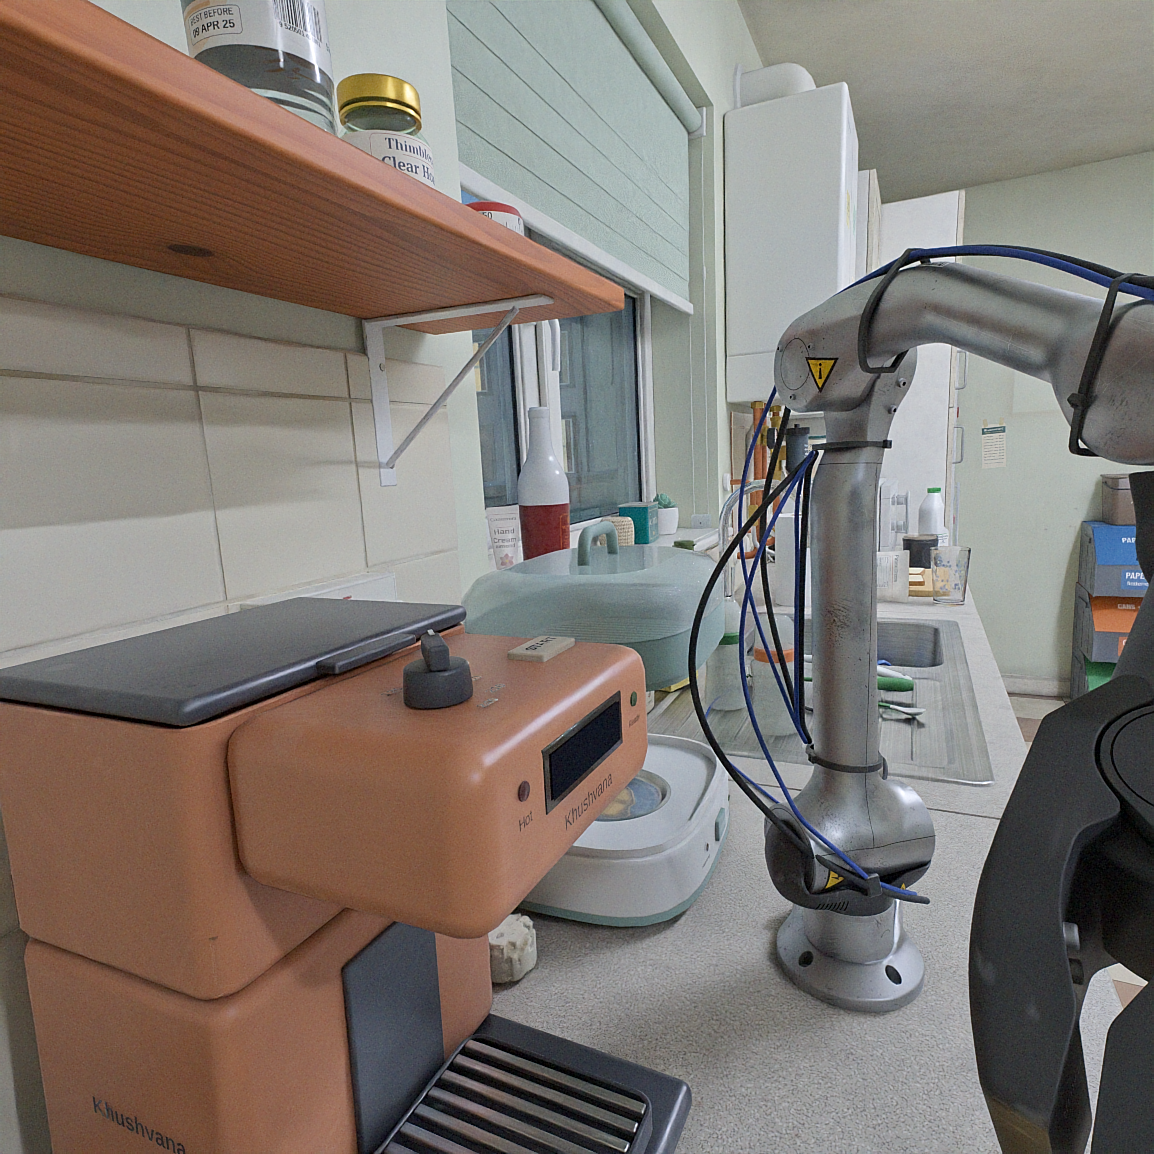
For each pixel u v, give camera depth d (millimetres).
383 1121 406
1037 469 3582
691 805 707
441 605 470
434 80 772
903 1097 464
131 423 475
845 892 532
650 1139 419
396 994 411
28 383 422
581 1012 542
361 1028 387
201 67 281
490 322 710
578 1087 427
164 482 496
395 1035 412
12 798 359
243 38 345
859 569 515
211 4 343
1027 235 3449
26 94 264
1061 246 3407
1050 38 2260
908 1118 451
